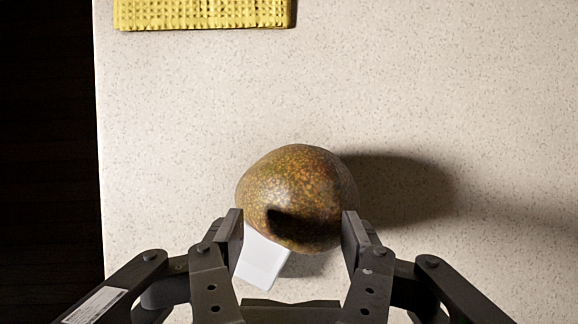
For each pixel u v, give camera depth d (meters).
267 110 0.239
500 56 0.243
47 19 1.130
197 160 0.238
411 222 0.243
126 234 0.238
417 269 0.105
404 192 0.242
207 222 0.239
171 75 0.238
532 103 0.244
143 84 0.237
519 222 0.245
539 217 0.245
